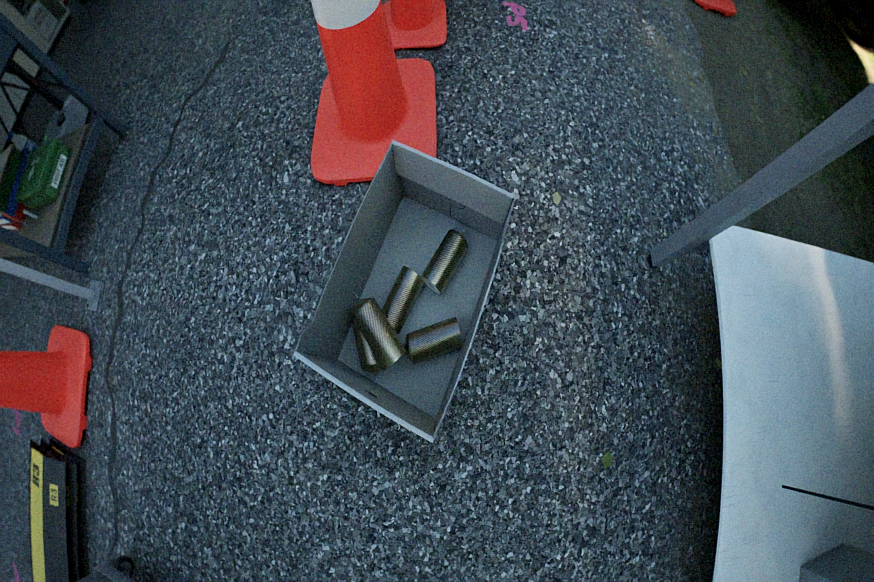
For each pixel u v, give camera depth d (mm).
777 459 467
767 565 413
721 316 552
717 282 569
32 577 512
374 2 560
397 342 707
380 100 762
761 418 493
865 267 541
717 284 569
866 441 429
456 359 790
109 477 735
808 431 468
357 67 656
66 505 645
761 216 837
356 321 704
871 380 464
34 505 576
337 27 562
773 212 838
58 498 614
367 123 809
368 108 766
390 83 749
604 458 717
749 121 931
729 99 955
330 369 603
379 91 738
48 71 611
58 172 769
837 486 420
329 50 623
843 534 385
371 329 691
